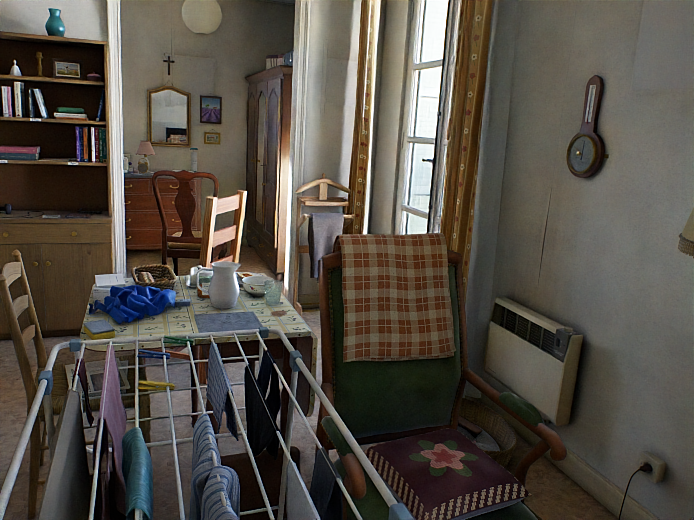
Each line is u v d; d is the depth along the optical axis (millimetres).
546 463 2591
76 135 3513
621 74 2196
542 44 2623
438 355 1825
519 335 2777
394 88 4149
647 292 2106
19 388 2968
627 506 2191
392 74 4176
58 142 3685
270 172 5314
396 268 1791
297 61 4127
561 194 2529
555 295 2580
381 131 4387
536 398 2571
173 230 5993
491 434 2767
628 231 2183
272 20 6311
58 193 3755
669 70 1994
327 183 4246
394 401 1787
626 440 2210
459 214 2846
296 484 854
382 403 1775
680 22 1947
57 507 782
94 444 1000
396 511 790
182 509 775
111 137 3780
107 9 3598
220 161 6472
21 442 896
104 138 3574
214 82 6249
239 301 2271
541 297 2672
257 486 2055
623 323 2215
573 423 2486
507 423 2669
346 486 1416
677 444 1995
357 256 1747
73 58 3603
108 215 3710
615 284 2249
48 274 3530
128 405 2038
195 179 5949
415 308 1800
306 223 4443
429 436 1739
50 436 1177
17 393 2914
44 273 3520
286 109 4934
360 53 4045
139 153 5942
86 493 1069
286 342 1389
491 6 2647
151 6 5854
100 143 3573
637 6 2115
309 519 785
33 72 3543
